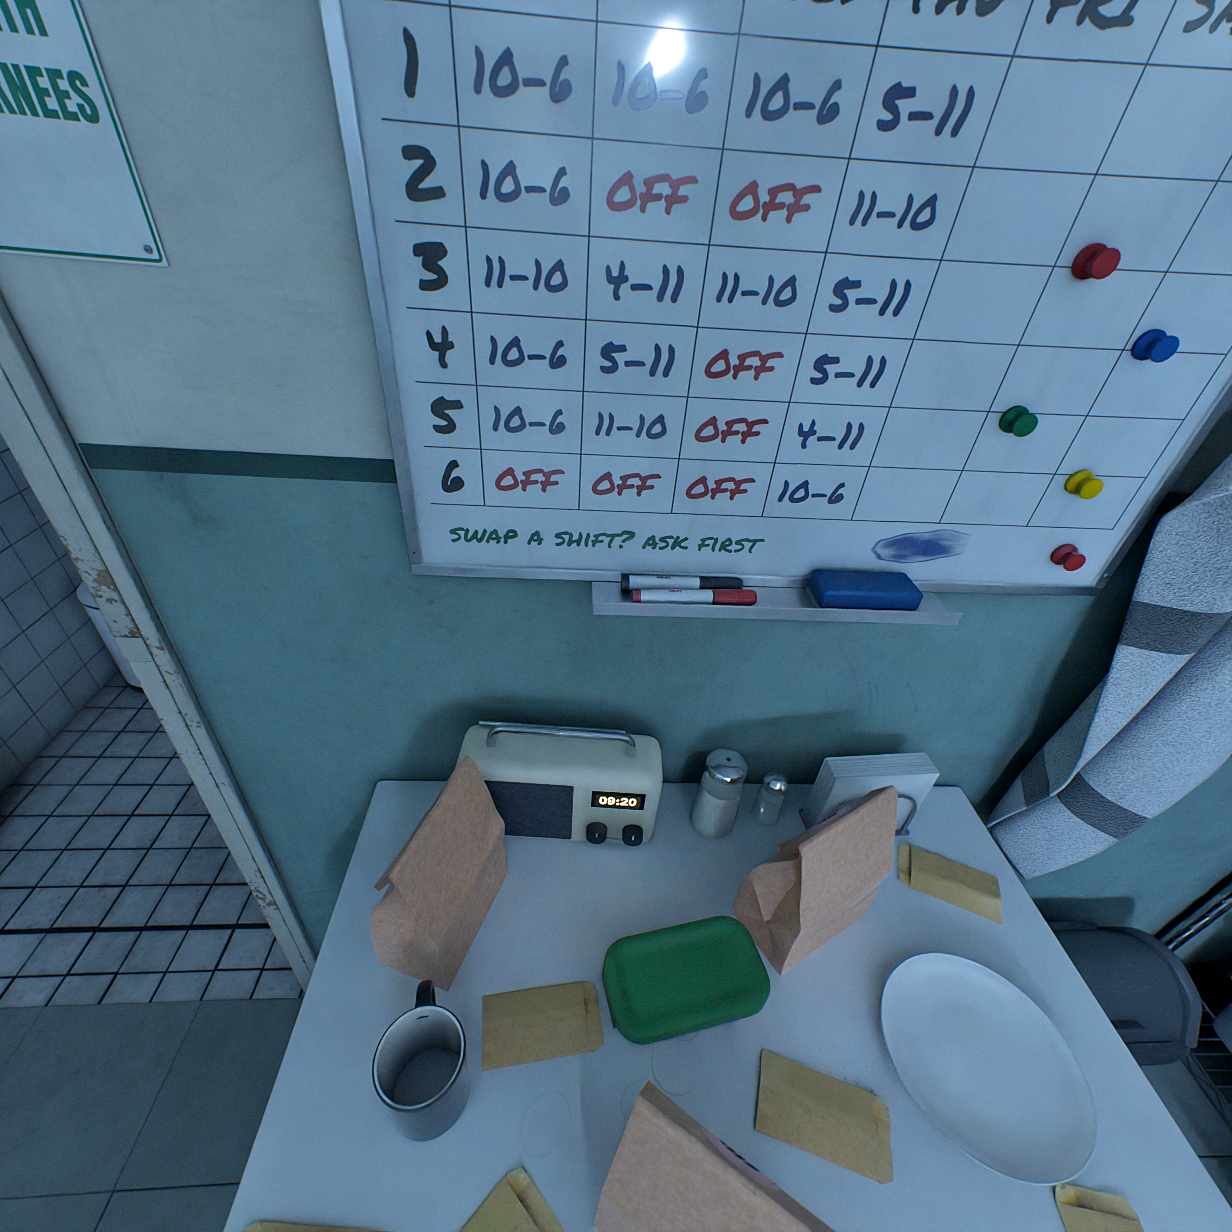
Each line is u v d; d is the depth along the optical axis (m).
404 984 0.670
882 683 0.814
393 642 0.739
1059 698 0.843
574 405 0.563
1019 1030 0.668
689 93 0.436
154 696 0.759
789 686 0.810
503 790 0.738
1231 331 0.549
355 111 0.433
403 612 0.713
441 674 0.774
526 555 0.657
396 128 0.441
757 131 0.450
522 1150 0.565
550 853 0.809
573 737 0.735
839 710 0.842
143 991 1.300
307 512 0.632
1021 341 0.546
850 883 0.670
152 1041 1.230
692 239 0.488
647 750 0.762
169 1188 1.065
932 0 0.414
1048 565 0.692
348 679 0.772
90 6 0.413
